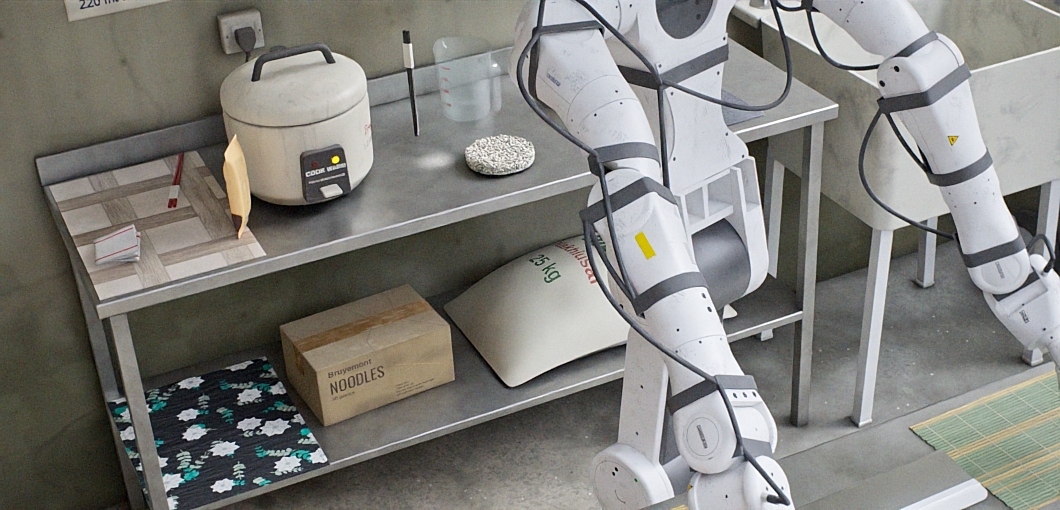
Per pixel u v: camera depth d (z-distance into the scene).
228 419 3.153
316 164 2.774
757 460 1.717
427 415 3.126
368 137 2.876
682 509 2.204
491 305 3.322
